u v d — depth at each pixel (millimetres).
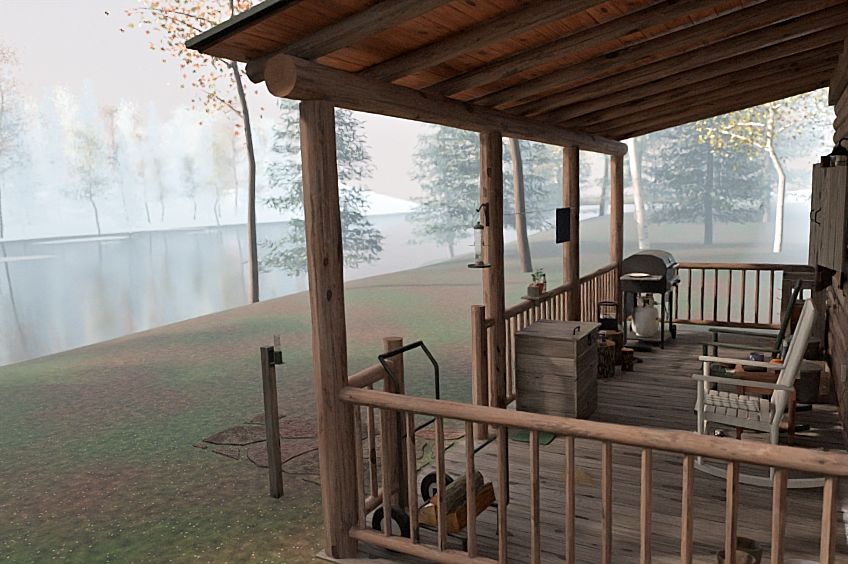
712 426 5007
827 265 4479
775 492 2331
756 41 4543
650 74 4917
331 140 3092
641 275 7432
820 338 6350
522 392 5173
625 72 5002
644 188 29929
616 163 8450
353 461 3354
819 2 3778
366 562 3294
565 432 2675
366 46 3334
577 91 5188
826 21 4334
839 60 5899
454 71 4117
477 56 3897
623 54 4309
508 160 21056
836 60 6068
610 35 3675
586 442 4776
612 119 7139
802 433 4801
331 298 3158
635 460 4425
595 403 5459
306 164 3080
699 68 5379
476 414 2866
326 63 3471
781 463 2287
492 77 4054
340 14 2861
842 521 3529
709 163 21128
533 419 2742
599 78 5144
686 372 6511
